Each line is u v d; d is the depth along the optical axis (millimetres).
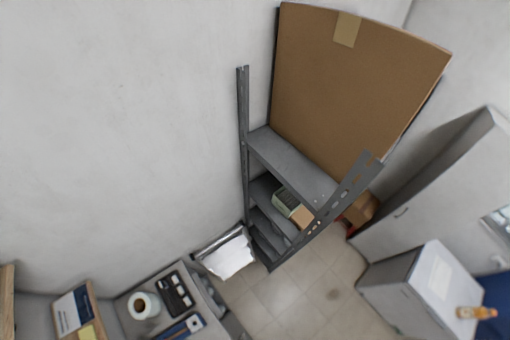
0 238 201
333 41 281
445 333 677
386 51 217
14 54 110
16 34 99
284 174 504
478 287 745
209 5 255
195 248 1021
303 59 361
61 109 206
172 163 483
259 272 1688
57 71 168
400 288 960
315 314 1426
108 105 267
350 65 285
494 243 729
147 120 348
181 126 422
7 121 144
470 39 494
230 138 575
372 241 1484
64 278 421
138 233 575
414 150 1140
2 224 197
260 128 622
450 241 1083
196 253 1052
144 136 368
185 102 383
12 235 224
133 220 516
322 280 1631
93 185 342
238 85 435
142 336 663
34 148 200
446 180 723
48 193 261
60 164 255
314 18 278
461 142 699
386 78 244
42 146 210
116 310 721
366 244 1576
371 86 275
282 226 738
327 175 506
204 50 321
